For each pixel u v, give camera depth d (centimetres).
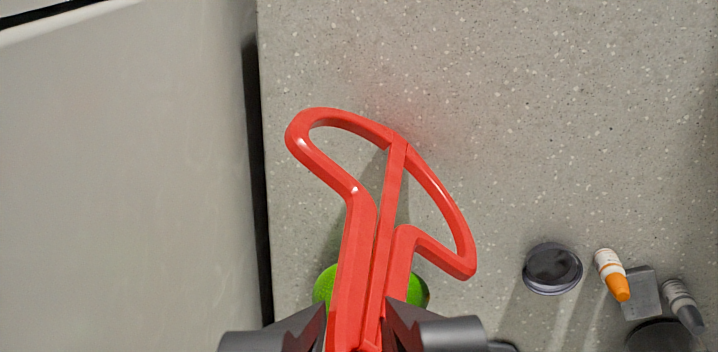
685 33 34.0
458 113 38.6
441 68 37.1
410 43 36.5
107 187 24.3
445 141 39.8
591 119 37.6
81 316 23.2
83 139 22.1
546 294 43.7
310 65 38.2
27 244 19.4
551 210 41.6
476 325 15.2
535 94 37.2
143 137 27.1
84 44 21.6
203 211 36.1
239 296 46.0
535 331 48.0
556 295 45.7
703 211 40.1
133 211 26.8
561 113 37.7
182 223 32.8
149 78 27.1
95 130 22.9
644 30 34.2
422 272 46.2
